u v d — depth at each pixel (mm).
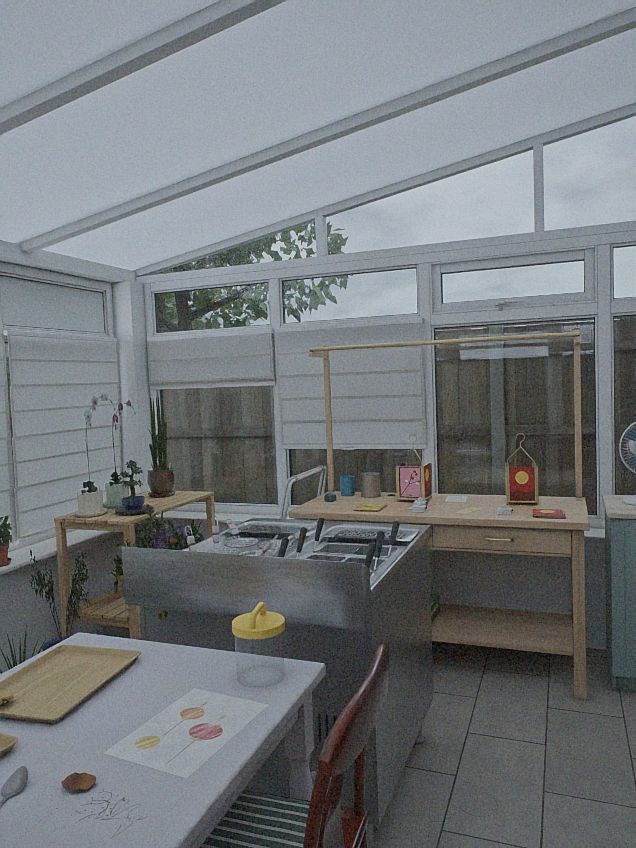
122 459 4358
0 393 3380
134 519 3321
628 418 4603
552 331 4743
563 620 3284
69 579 3680
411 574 2299
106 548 3979
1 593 3236
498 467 4889
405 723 2190
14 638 3309
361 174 3486
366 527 2632
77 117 2353
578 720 2694
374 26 2165
